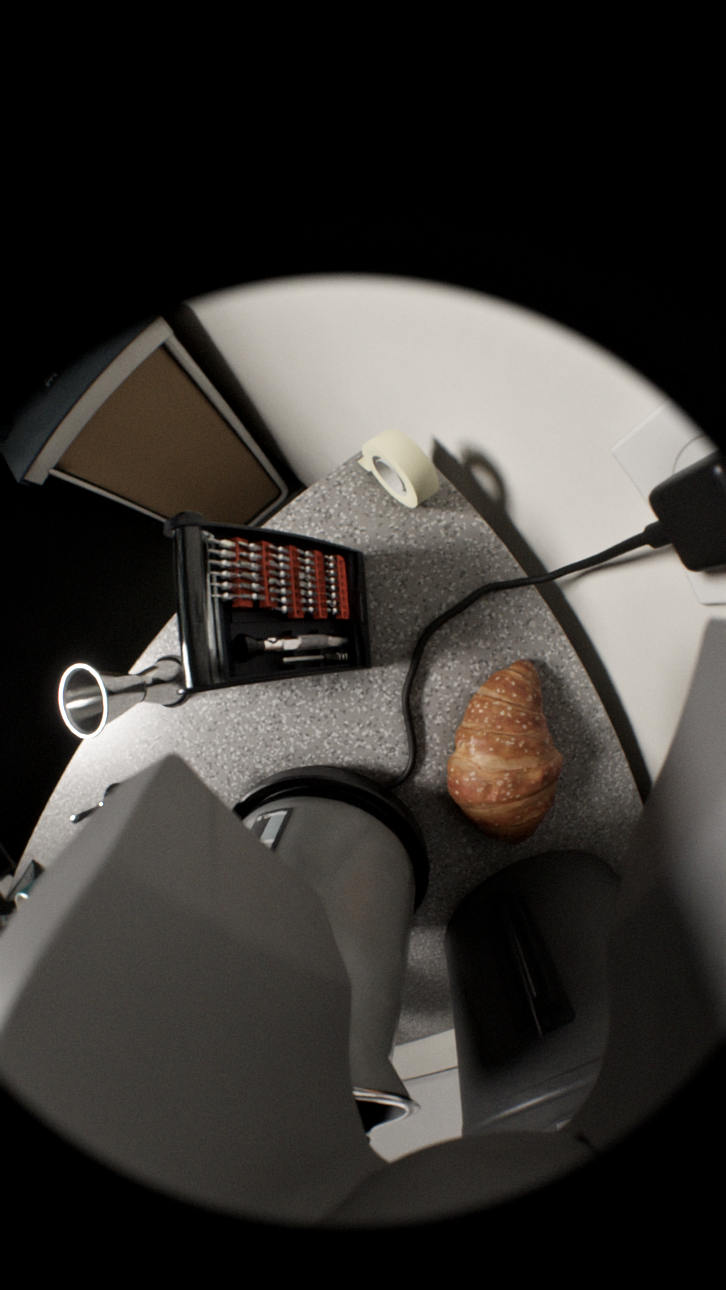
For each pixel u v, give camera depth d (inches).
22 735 56.01
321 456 19.66
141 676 8.69
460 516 8.02
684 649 5.26
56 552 43.29
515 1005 6.16
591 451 3.95
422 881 10.61
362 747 10.39
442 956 12.60
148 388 12.99
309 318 5.72
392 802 9.91
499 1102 4.58
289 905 2.65
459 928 10.82
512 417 4.84
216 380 19.97
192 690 5.49
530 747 7.96
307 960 2.38
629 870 2.26
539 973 6.59
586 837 10.32
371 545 8.62
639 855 2.07
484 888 10.94
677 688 6.25
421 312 3.56
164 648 10.22
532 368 3.29
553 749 8.28
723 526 2.04
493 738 8.19
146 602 44.67
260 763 10.96
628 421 2.78
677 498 2.39
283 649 7.11
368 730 10.22
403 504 8.13
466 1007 7.96
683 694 6.12
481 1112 4.77
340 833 8.22
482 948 8.94
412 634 9.25
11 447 10.79
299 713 10.32
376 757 10.43
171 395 14.66
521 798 8.12
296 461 27.53
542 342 2.66
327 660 8.27
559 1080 4.04
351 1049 3.84
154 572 43.15
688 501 2.27
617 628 7.47
